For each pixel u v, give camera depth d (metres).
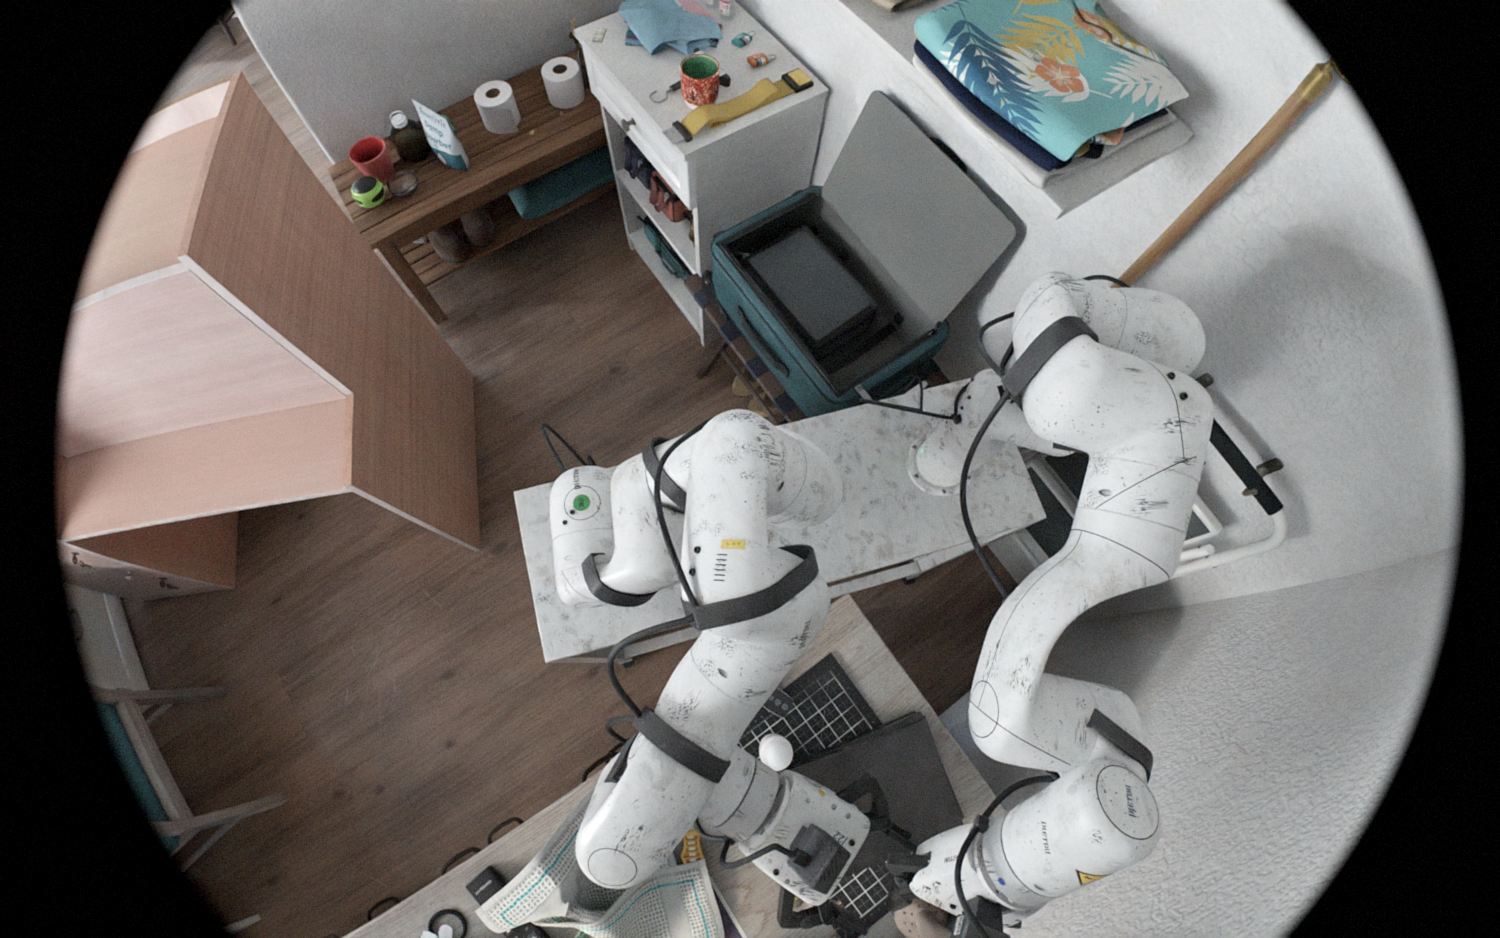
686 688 0.531
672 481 0.640
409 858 1.550
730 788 0.542
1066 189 0.701
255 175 0.914
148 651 1.647
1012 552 1.816
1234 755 0.738
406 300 1.525
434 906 0.816
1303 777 0.602
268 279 0.942
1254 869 0.540
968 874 0.478
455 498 1.683
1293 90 0.609
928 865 0.524
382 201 1.652
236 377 1.046
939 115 1.138
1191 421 0.433
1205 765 0.766
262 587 1.742
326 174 2.223
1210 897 0.553
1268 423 0.899
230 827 1.379
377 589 1.768
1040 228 1.093
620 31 1.366
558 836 0.758
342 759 1.614
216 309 0.862
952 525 1.070
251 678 1.658
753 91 1.307
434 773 1.625
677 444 0.582
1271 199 0.717
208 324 0.889
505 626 1.763
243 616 1.710
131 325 0.828
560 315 2.083
